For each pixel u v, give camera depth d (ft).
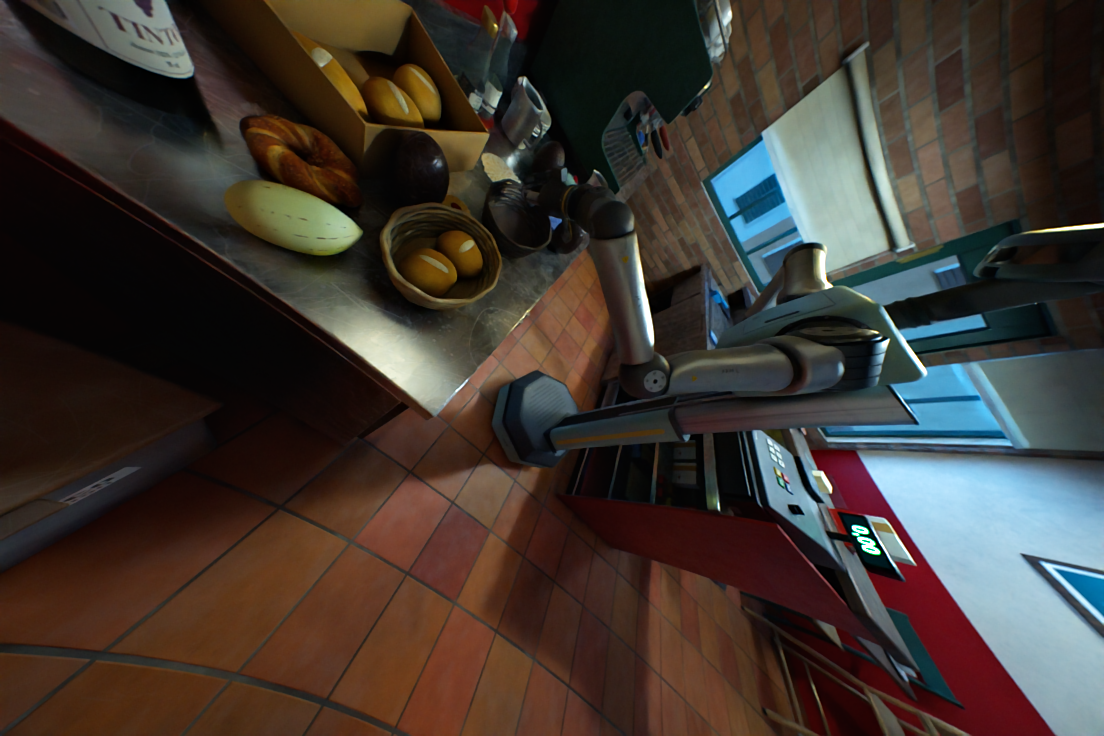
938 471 9.441
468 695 3.453
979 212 6.347
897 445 10.015
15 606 2.256
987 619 7.692
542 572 4.488
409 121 1.631
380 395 1.405
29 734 2.218
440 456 3.963
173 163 1.055
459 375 1.453
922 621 7.970
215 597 2.580
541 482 5.019
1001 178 6.066
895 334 1.741
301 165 1.191
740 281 8.358
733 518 3.024
